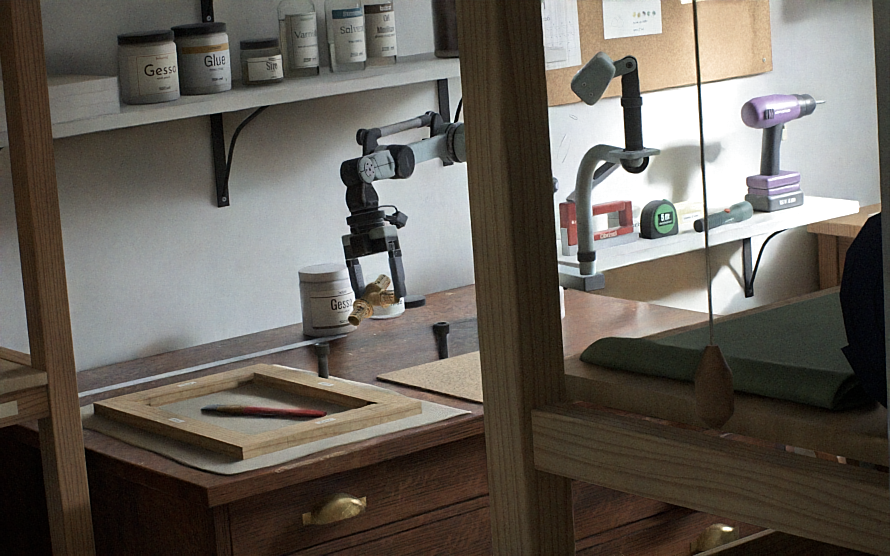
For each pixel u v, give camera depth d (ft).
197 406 10.808
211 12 12.172
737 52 14.673
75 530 9.686
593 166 11.638
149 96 11.351
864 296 4.657
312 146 12.699
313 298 12.169
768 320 5.585
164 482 9.686
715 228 13.914
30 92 9.340
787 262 15.232
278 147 12.556
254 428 10.337
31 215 9.404
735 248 14.901
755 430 4.803
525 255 5.151
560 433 5.133
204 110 11.342
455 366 11.254
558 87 13.738
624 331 11.822
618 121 14.133
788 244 15.220
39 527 10.837
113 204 11.932
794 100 14.425
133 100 11.373
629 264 13.324
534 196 5.150
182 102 11.339
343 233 12.895
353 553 9.983
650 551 11.139
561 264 13.216
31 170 9.381
